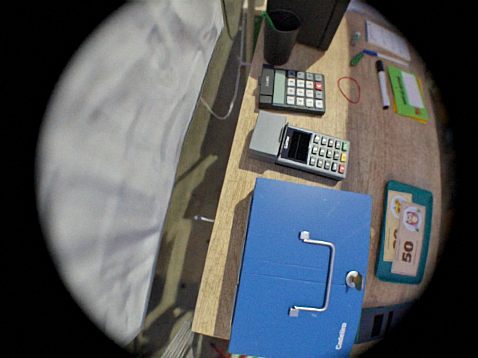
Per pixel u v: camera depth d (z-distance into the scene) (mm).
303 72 398
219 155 1266
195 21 175
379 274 320
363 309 306
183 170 1241
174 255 1121
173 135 192
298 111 389
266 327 229
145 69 122
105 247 118
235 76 1409
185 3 147
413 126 396
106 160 109
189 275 1096
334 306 234
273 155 321
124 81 106
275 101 383
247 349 221
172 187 215
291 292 239
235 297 260
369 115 399
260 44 439
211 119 1325
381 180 366
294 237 255
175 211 1181
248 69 867
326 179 365
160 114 158
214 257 331
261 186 271
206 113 1336
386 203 340
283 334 226
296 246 253
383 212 344
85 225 99
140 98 126
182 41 163
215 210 1185
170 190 209
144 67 121
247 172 367
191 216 1175
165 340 1002
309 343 223
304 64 427
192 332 317
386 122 396
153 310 1043
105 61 87
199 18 181
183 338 283
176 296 1067
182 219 1170
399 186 356
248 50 758
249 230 257
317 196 268
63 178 81
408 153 380
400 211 346
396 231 338
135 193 144
